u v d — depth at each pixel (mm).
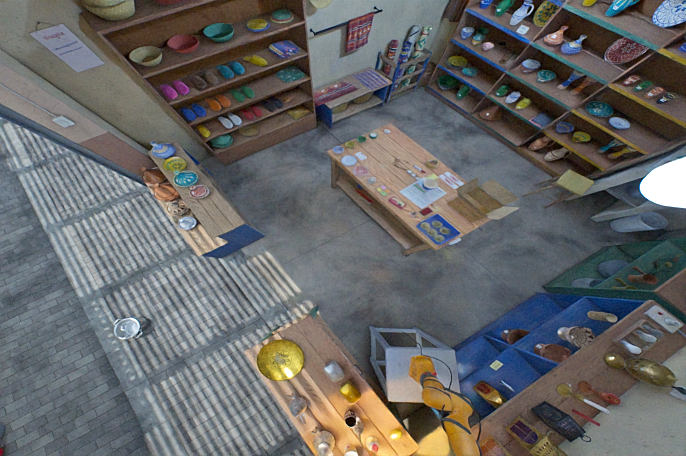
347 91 2851
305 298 2452
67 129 1762
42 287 2530
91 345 2325
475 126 3217
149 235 2729
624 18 1799
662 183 335
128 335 2324
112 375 2231
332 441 1370
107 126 2001
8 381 2225
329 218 2767
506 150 3072
